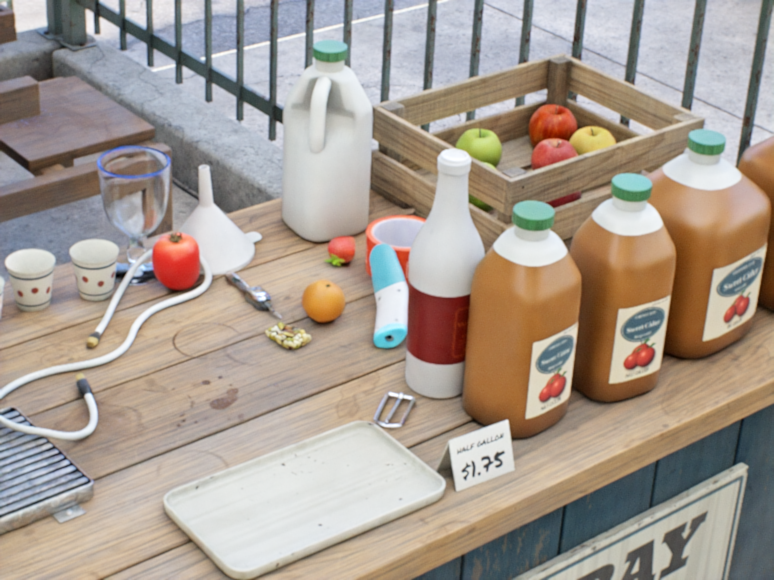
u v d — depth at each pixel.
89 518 1.658
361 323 2.008
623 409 1.871
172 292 2.056
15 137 3.491
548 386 1.790
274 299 2.049
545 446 1.801
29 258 2.012
